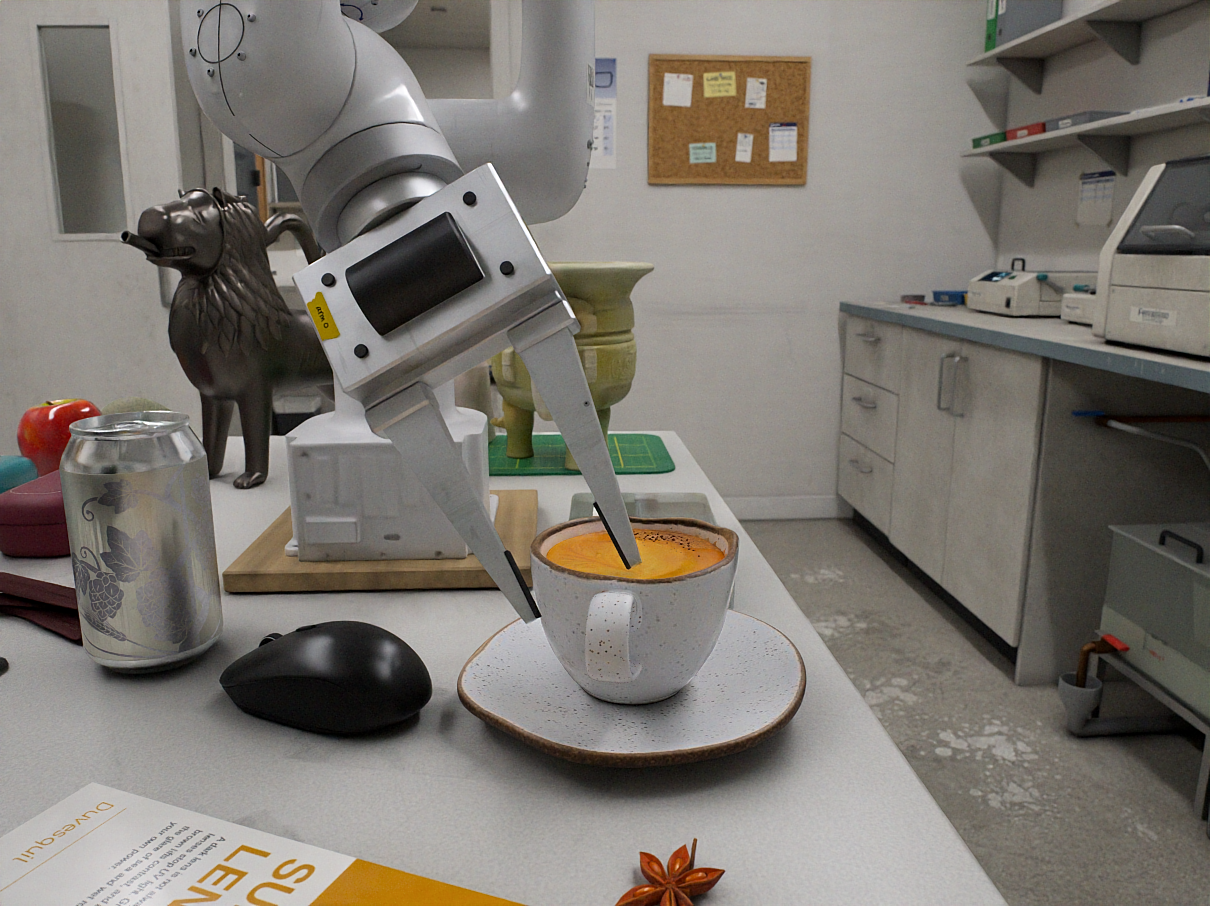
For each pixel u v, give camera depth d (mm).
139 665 444
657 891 292
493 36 3409
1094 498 2297
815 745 392
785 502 3872
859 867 314
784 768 375
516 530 641
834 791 359
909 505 3064
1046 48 3135
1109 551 2332
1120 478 2290
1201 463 2295
